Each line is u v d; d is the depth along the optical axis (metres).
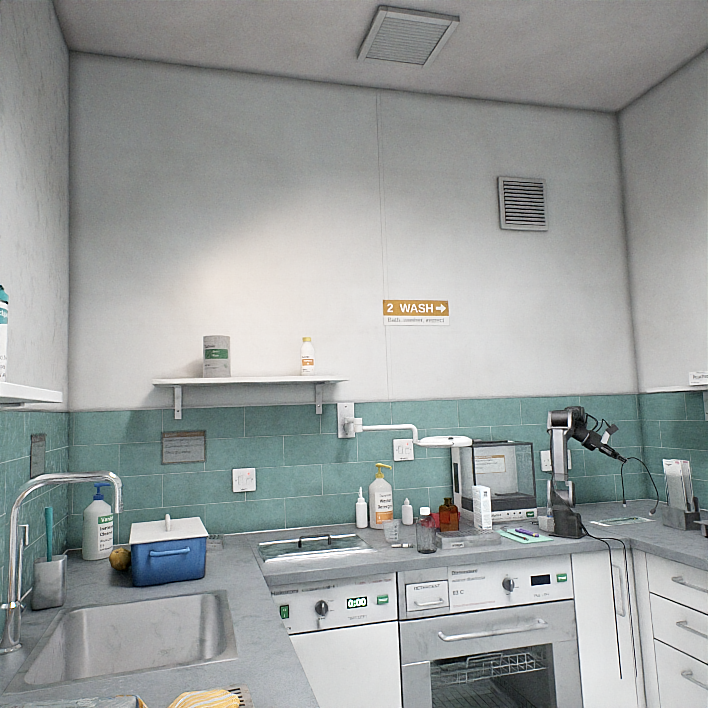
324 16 2.113
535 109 2.783
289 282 2.394
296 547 1.946
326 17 2.119
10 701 0.986
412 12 2.093
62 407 2.049
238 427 2.276
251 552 1.935
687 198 2.501
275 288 2.376
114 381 2.185
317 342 2.399
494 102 2.729
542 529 2.124
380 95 2.583
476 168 2.671
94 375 2.169
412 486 2.434
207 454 2.237
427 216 2.584
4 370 0.885
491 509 2.266
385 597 1.756
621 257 2.825
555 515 2.027
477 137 2.688
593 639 1.923
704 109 2.423
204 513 2.213
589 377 2.714
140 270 2.248
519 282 2.669
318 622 1.703
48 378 1.854
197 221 2.322
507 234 2.678
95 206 2.230
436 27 2.164
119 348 2.201
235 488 2.242
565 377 2.681
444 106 2.660
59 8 2.041
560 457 2.060
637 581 1.971
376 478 2.285
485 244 2.644
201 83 2.383
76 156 2.231
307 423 2.347
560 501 2.020
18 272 1.549
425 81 2.549
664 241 2.619
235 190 2.374
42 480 1.243
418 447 2.458
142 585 1.596
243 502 2.253
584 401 2.686
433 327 2.538
